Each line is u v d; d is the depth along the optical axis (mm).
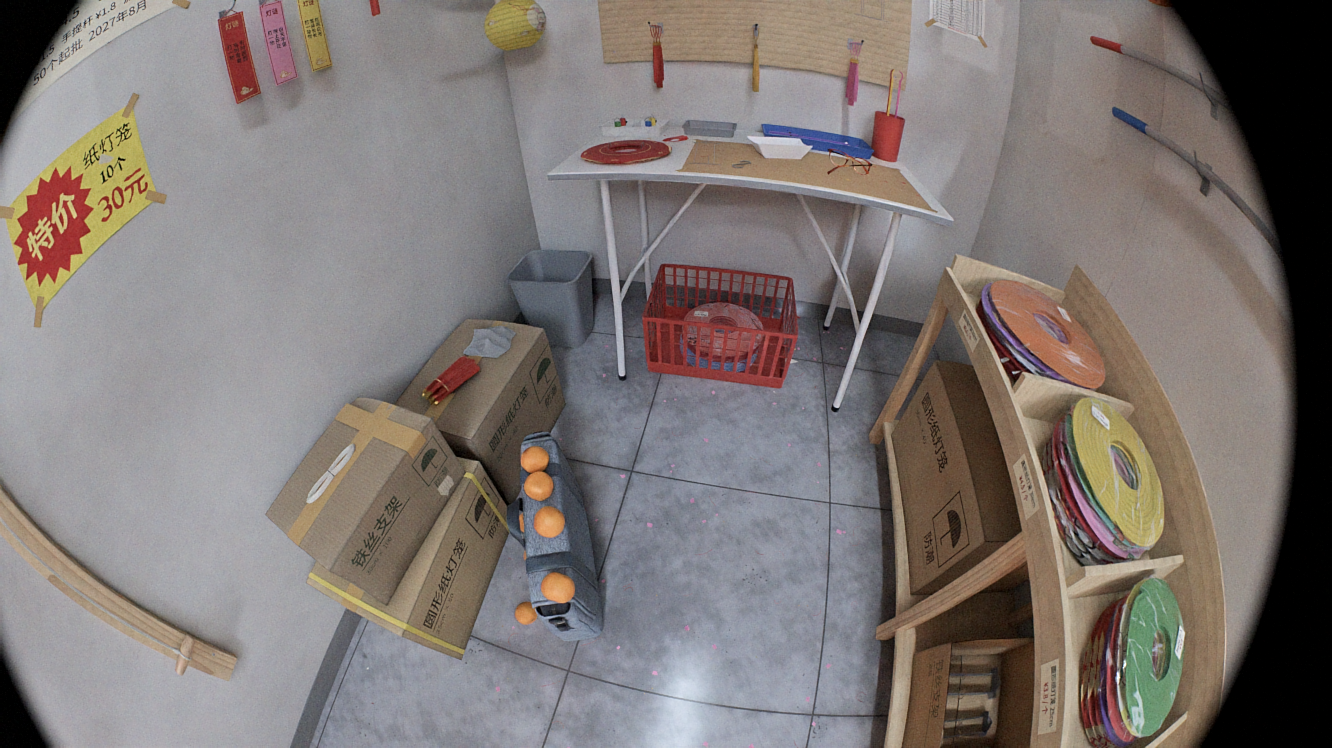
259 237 570
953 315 735
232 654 506
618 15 972
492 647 912
